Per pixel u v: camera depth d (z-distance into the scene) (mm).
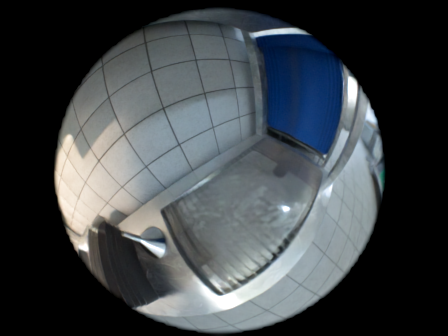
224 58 201
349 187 255
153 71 129
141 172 298
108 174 195
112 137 162
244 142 462
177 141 336
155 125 252
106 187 199
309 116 259
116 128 160
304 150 625
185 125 318
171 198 321
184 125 316
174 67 157
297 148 655
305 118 279
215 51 162
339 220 192
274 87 303
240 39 123
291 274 153
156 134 271
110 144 166
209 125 375
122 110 145
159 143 295
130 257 120
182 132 327
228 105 365
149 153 288
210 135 406
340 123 120
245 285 106
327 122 191
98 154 138
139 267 117
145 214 284
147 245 164
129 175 266
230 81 292
